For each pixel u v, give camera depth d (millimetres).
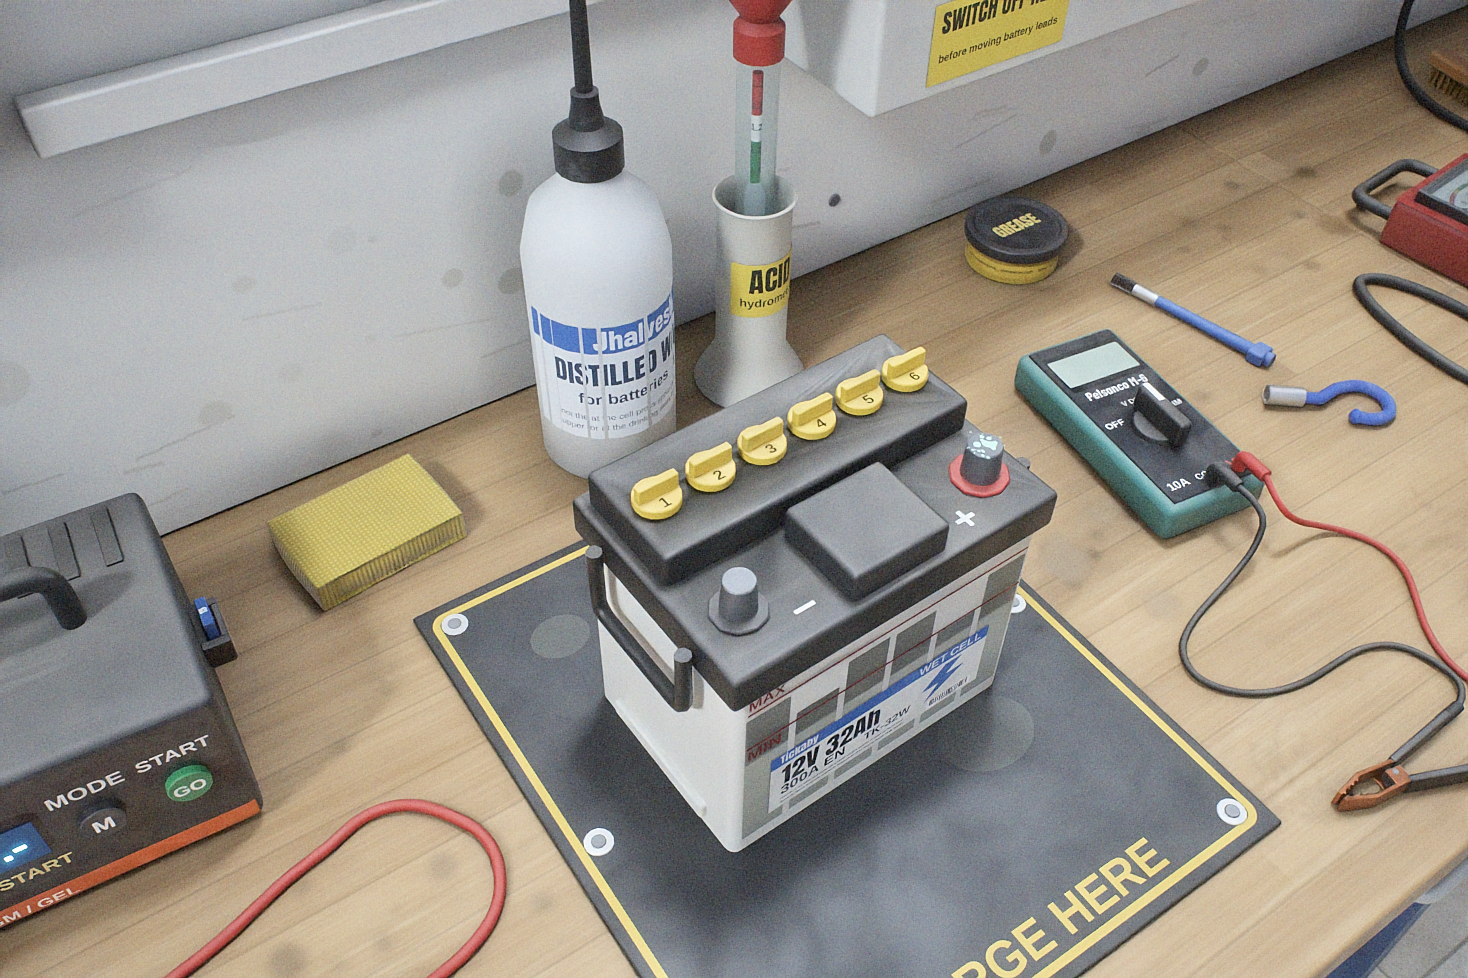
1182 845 640
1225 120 1133
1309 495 815
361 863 630
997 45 777
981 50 772
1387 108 1151
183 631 596
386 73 673
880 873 627
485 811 651
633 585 568
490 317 814
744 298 809
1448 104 1158
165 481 750
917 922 610
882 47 725
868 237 978
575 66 651
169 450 739
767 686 536
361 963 596
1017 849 637
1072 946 603
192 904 614
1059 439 847
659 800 653
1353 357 910
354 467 819
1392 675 719
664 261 722
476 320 809
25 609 602
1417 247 981
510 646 718
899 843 638
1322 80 1185
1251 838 643
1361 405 875
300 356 750
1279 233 1014
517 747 673
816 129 877
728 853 633
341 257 725
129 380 697
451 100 704
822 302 944
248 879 624
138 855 611
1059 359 857
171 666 581
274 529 752
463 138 723
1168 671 718
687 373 887
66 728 557
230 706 692
